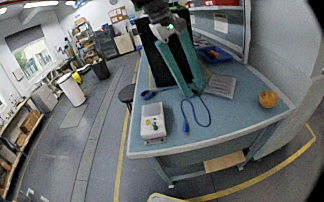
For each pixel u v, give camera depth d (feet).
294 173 1.469
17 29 5.439
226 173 2.597
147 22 1.253
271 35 1.230
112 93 7.510
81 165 3.928
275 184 1.656
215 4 1.472
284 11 0.727
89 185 3.229
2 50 4.249
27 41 6.995
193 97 1.637
